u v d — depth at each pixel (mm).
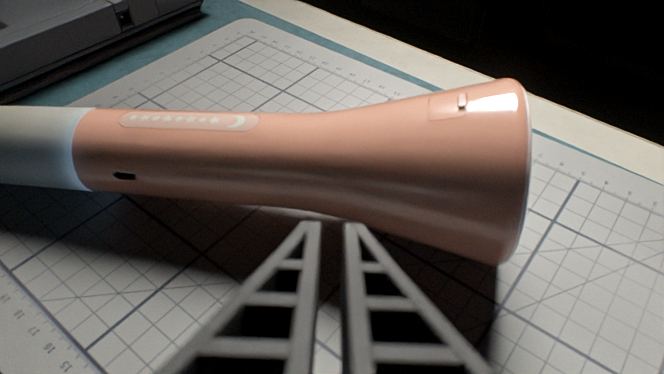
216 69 278
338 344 160
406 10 2002
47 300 171
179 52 292
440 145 148
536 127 249
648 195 208
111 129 179
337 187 162
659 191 210
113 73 281
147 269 181
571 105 1694
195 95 260
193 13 324
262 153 167
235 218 199
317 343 160
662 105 1695
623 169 224
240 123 173
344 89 264
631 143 240
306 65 282
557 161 223
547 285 176
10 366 155
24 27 257
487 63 1889
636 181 214
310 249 85
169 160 173
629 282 177
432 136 150
